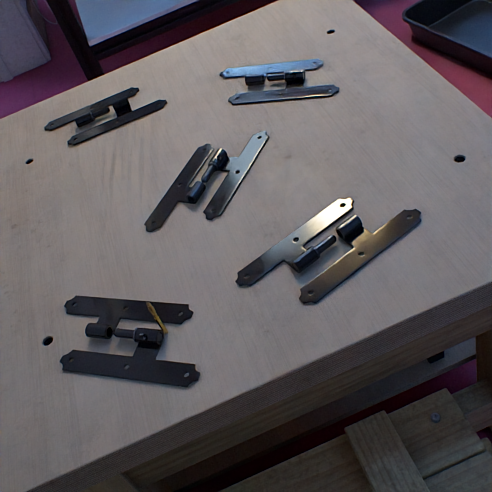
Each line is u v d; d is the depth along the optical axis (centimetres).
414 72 79.4
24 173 88.0
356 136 74.0
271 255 64.4
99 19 165.9
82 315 66.3
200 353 58.8
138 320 63.7
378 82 80.1
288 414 64.8
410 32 165.2
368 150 71.8
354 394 82.0
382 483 58.3
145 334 60.4
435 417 62.9
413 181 66.5
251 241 67.0
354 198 67.2
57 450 55.8
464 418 62.2
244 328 59.4
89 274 70.3
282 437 80.6
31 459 55.9
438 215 62.4
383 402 97.4
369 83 80.4
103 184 81.2
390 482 58.1
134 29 160.0
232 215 70.5
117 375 59.3
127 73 99.7
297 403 64.0
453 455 60.1
